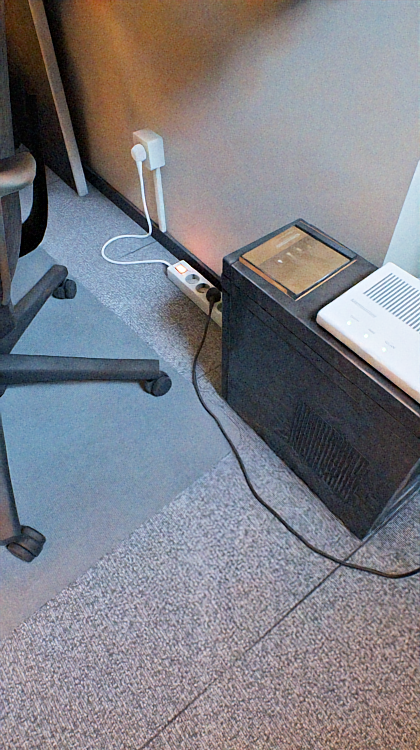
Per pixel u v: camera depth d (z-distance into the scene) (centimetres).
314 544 88.2
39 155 69.0
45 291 114.4
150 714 72.8
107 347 118.4
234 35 80.5
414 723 71.7
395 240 76.5
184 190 118.8
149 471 97.7
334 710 72.8
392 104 64.2
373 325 63.3
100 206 156.0
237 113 89.4
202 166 107.3
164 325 122.8
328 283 72.8
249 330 81.7
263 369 84.8
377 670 76.0
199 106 97.5
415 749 69.9
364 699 73.6
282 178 88.5
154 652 77.8
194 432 103.2
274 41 74.5
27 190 162.3
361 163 72.9
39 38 123.1
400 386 59.6
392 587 83.5
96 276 134.8
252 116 86.7
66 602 82.6
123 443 101.7
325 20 65.9
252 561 86.5
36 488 95.6
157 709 73.2
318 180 81.6
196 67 92.3
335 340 65.7
